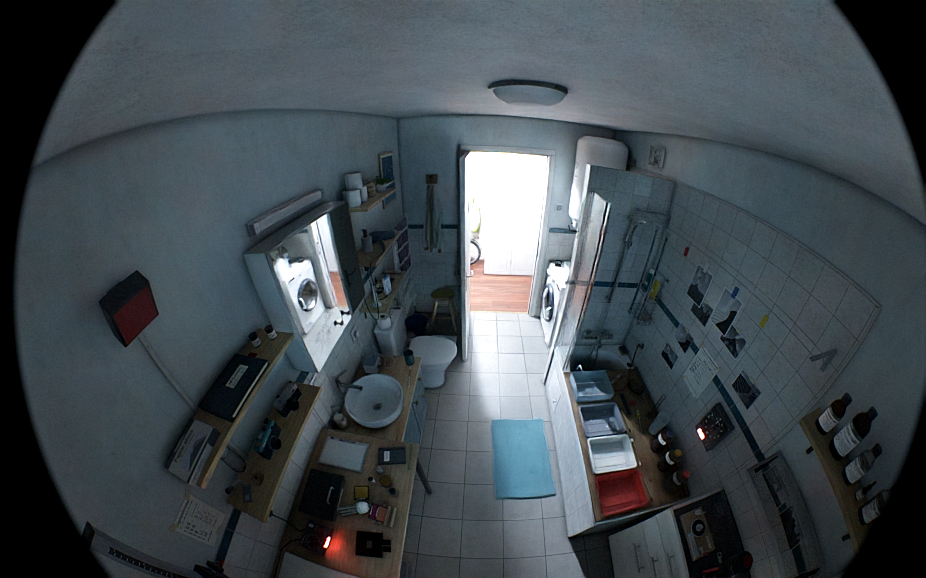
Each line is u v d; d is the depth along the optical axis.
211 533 0.380
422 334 3.087
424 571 1.182
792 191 0.586
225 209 0.654
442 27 0.339
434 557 1.279
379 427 1.414
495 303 3.869
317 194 1.182
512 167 3.600
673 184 1.501
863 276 0.265
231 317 0.721
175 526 0.260
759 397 0.767
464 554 1.309
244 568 0.428
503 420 2.291
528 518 1.536
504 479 1.814
